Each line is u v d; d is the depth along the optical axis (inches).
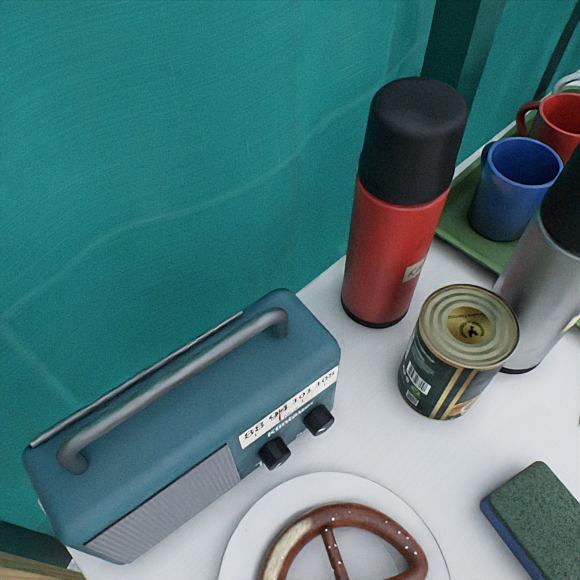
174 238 26.20
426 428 19.99
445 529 18.03
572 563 16.21
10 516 31.79
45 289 23.14
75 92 18.61
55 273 23.17
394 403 20.58
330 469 19.27
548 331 17.96
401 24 28.59
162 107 20.46
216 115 21.82
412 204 15.84
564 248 15.01
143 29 17.88
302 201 31.52
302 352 15.59
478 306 17.29
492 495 17.40
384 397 20.72
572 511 17.02
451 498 18.58
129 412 13.22
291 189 29.12
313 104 26.50
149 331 31.31
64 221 22.04
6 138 17.90
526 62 43.46
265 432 16.36
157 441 14.27
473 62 28.35
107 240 24.39
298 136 26.56
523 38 39.87
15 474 30.18
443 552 17.63
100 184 22.07
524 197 21.87
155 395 13.44
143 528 15.31
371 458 19.44
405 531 17.03
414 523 17.55
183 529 18.32
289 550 16.82
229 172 24.54
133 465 13.94
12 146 18.25
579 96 24.47
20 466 29.94
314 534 17.22
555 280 15.84
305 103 25.57
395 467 19.24
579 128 25.41
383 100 14.57
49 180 20.33
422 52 33.24
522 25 37.98
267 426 16.00
